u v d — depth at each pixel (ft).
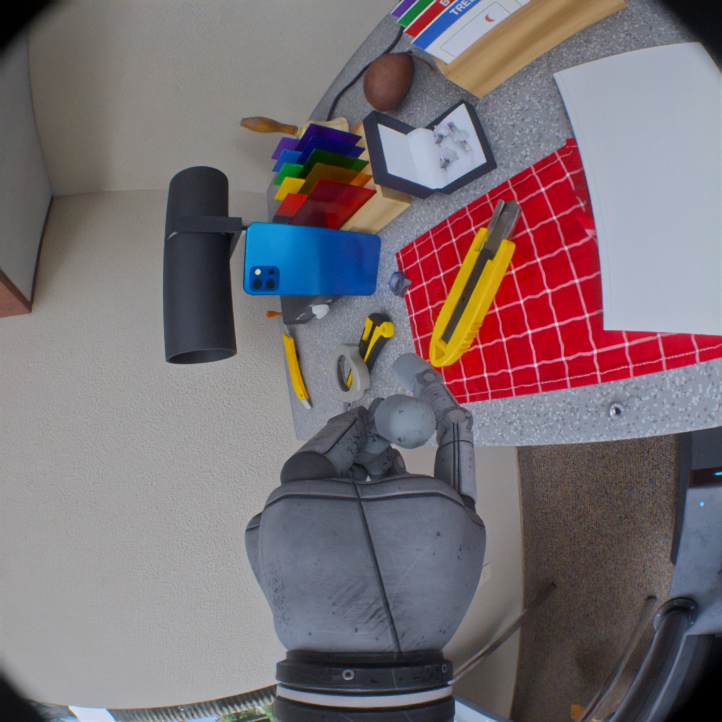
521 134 0.688
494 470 3.372
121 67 0.873
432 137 0.933
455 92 0.831
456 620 0.258
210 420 2.028
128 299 1.847
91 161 1.435
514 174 0.743
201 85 1.252
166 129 1.490
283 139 1.035
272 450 2.210
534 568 3.544
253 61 1.195
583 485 3.127
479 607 2.959
